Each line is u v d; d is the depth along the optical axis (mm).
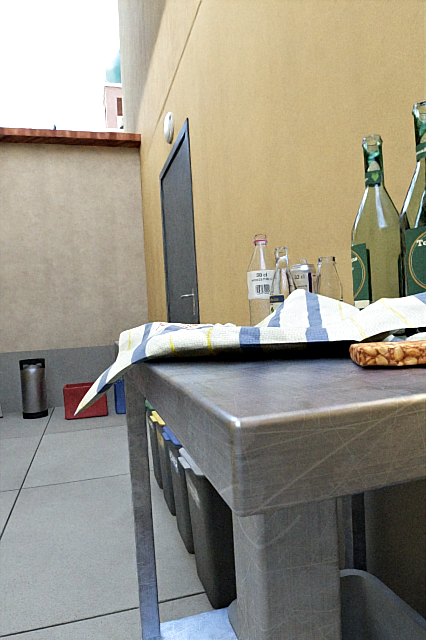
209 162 2260
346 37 1053
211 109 2173
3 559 1584
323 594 188
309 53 1228
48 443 3178
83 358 4681
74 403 3952
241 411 175
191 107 2553
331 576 189
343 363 312
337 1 1077
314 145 1238
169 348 395
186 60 2605
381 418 179
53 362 4593
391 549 1000
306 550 186
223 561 1243
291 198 1397
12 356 4478
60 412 4305
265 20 1496
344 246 1126
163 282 3827
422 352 268
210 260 2348
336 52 1100
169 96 3146
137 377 486
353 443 175
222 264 2146
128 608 1280
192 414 223
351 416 175
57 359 4605
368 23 969
